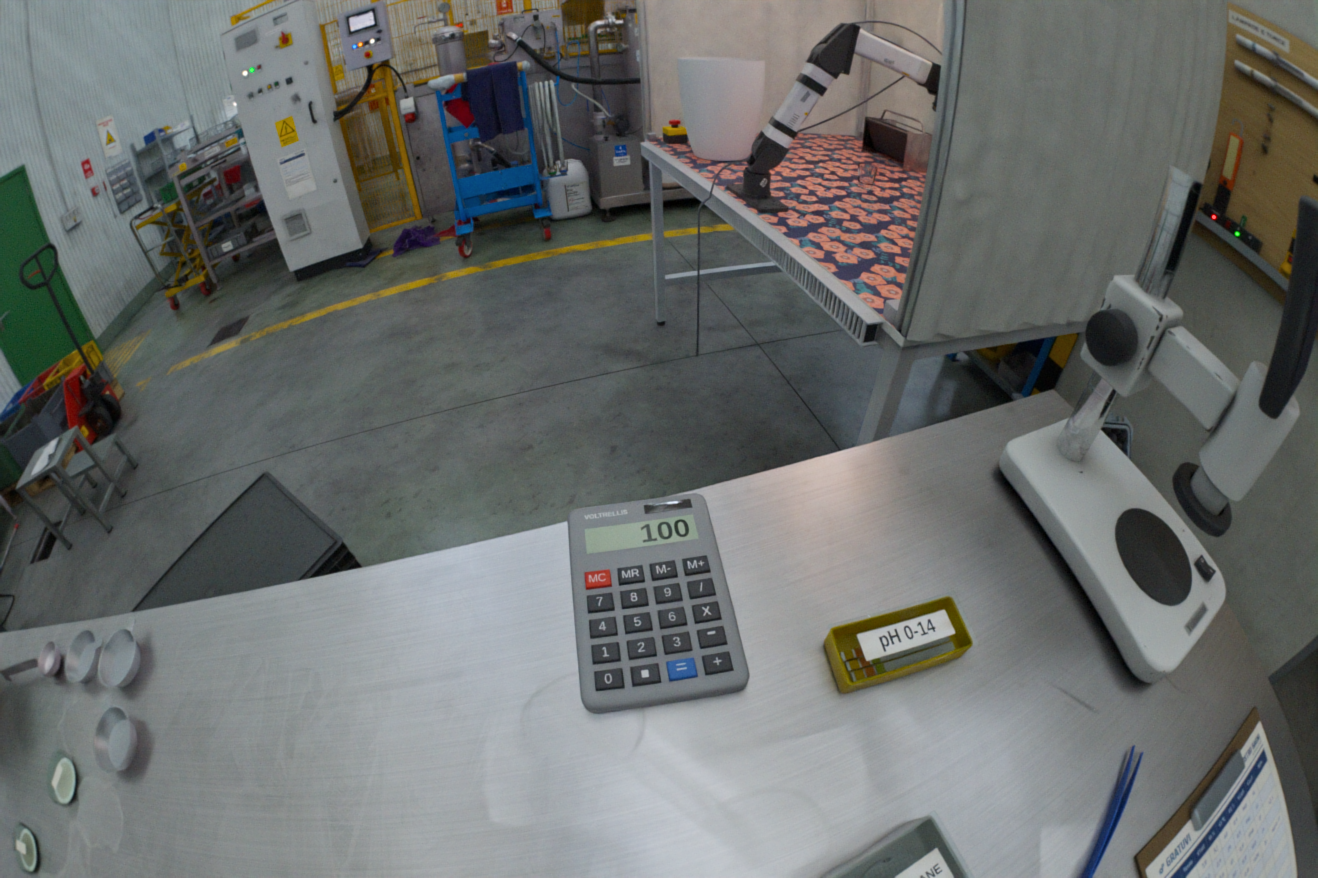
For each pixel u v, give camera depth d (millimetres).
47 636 277
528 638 318
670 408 1774
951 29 364
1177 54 312
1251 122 361
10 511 1467
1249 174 444
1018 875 172
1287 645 485
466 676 299
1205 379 198
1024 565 323
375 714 278
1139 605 249
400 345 2207
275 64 1952
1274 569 575
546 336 2150
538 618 328
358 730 269
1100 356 271
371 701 284
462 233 2739
